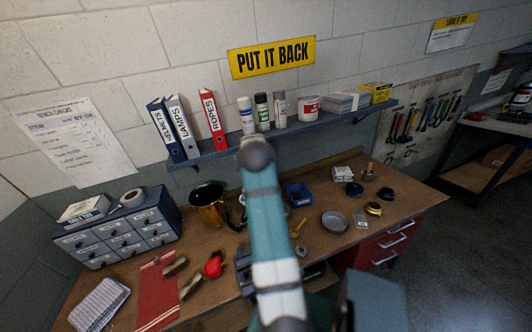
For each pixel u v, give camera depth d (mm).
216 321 1205
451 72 1331
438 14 1078
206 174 1104
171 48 746
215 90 882
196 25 735
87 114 759
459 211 1812
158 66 762
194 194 1024
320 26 894
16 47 609
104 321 704
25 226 800
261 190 347
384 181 1148
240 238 956
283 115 893
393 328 276
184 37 742
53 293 826
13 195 793
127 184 973
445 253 1507
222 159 1088
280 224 334
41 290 784
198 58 794
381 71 1149
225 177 1162
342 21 917
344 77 1086
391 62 1140
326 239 874
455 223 1713
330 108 1012
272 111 1039
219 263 800
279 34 851
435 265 1444
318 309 432
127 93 774
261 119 893
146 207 857
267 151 364
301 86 1020
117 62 712
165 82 798
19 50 614
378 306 301
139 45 709
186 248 957
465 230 1642
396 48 1100
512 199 1832
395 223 896
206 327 1187
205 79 844
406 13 1008
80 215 798
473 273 1360
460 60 1332
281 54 896
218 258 808
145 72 759
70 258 954
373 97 1007
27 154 765
